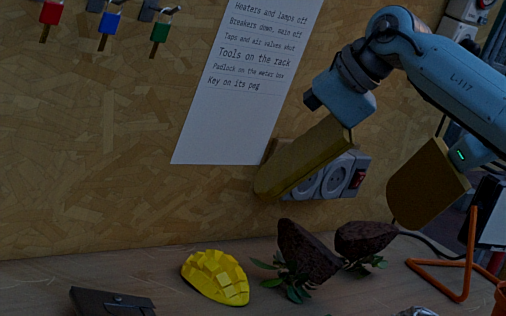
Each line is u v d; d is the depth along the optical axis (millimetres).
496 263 1973
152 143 1251
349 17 1464
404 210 1419
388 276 1617
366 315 1410
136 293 1194
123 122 1191
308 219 1659
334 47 1471
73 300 1056
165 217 1347
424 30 1161
